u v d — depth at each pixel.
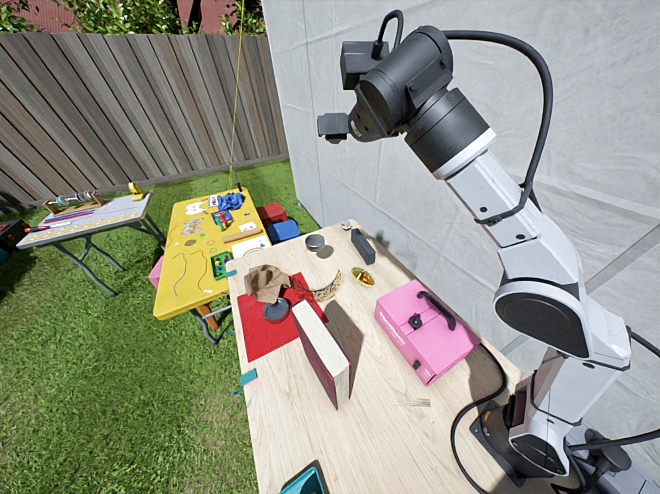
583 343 0.174
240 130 3.297
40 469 0.881
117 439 0.959
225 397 1.068
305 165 1.773
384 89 0.170
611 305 0.405
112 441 0.955
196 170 3.311
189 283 1.030
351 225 0.952
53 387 1.131
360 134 0.291
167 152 3.025
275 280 0.703
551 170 0.417
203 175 3.376
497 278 0.593
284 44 1.337
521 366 0.618
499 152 0.485
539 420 0.278
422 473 0.363
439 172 0.193
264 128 3.440
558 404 0.244
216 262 1.107
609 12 0.304
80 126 2.493
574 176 0.392
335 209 1.509
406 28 0.585
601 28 0.315
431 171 0.204
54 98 2.293
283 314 0.589
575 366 0.207
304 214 2.407
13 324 1.448
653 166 0.315
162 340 1.315
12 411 1.059
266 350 0.535
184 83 2.700
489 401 0.437
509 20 0.399
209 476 0.850
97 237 2.195
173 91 2.703
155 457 0.904
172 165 3.129
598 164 0.361
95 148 2.654
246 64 2.889
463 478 0.357
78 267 1.872
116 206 1.448
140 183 3.070
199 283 1.028
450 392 0.452
